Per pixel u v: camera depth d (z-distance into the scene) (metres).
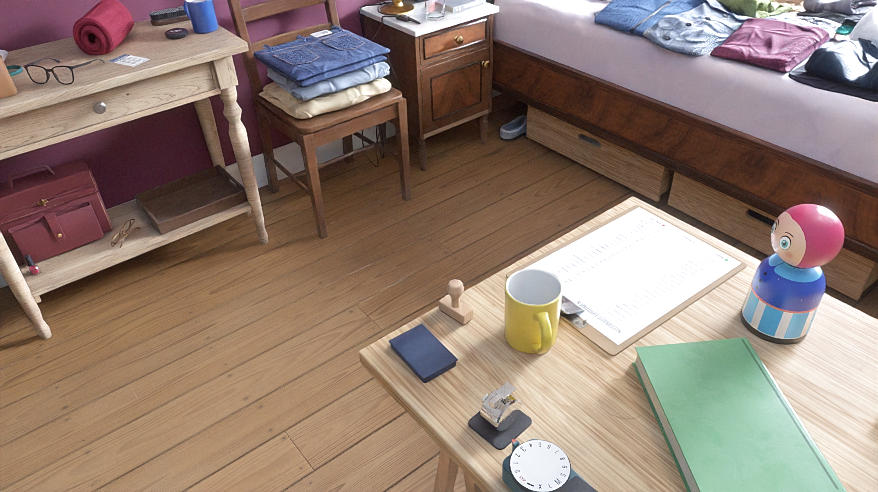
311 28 2.461
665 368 0.854
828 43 2.187
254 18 2.320
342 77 2.238
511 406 0.798
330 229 2.492
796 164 1.965
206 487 1.628
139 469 1.675
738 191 2.148
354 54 2.230
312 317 2.107
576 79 2.520
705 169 2.223
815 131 1.919
